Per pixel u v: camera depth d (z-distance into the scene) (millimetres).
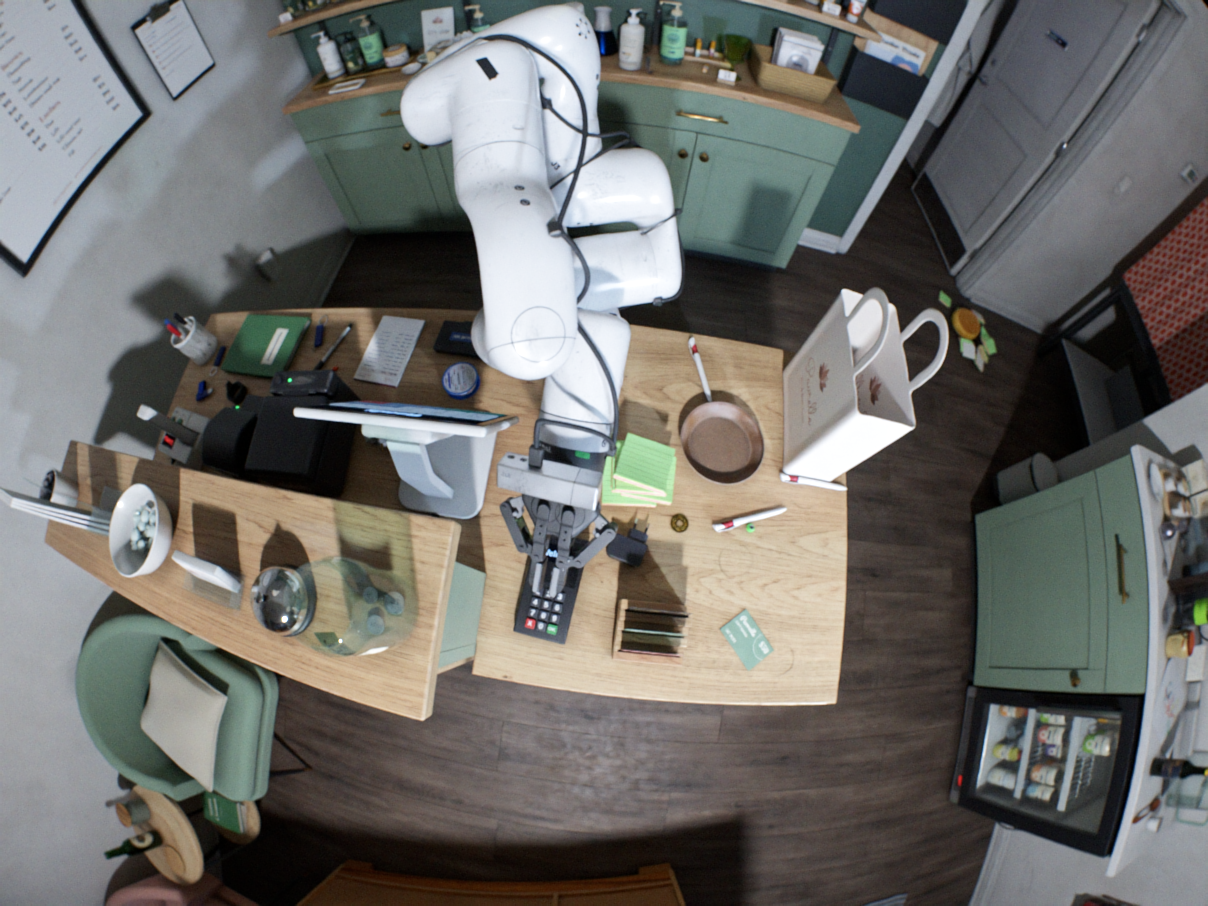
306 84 1190
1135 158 571
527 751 1253
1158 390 860
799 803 1163
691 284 1778
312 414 483
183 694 788
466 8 952
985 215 1481
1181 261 590
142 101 554
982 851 976
